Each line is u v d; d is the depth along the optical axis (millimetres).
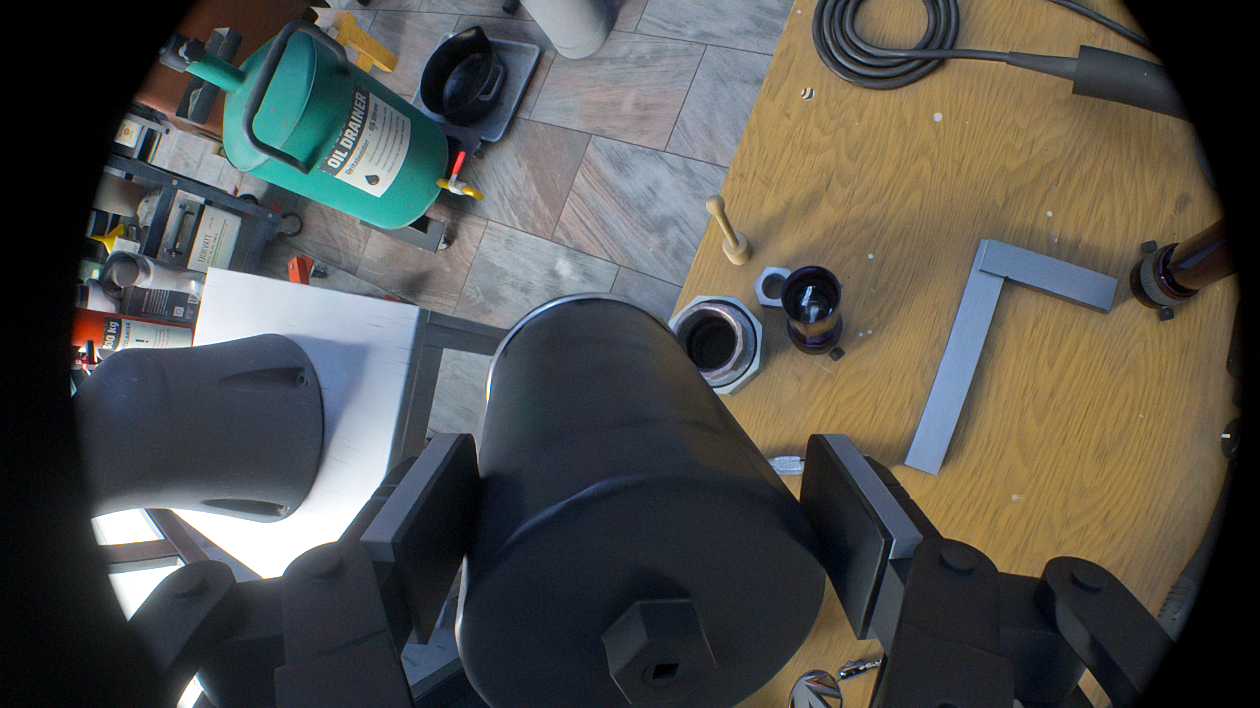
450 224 1661
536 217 1555
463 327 614
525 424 111
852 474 93
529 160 1583
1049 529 332
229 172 2153
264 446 520
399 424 545
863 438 378
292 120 1029
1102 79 301
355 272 1789
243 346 554
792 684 377
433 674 1096
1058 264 335
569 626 92
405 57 1821
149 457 419
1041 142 353
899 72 385
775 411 401
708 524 90
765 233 416
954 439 358
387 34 1873
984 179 365
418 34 1812
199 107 1014
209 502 501
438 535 88
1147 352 319
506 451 107
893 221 384
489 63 1668
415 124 1346
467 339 626
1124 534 314
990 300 352
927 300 372
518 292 1552
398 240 1732
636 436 94
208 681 58
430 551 84
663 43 1470
